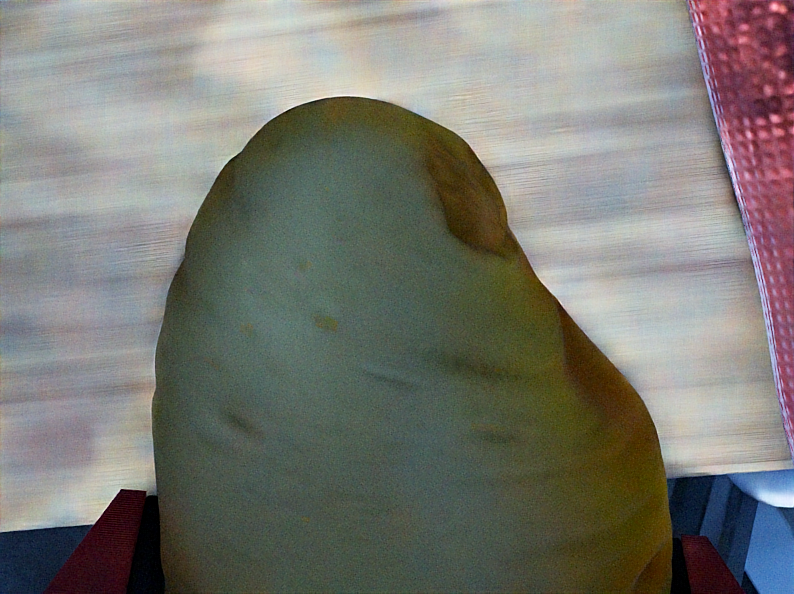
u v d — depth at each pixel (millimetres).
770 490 532
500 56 438
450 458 165
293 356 164
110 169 465
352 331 164
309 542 166
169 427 174
